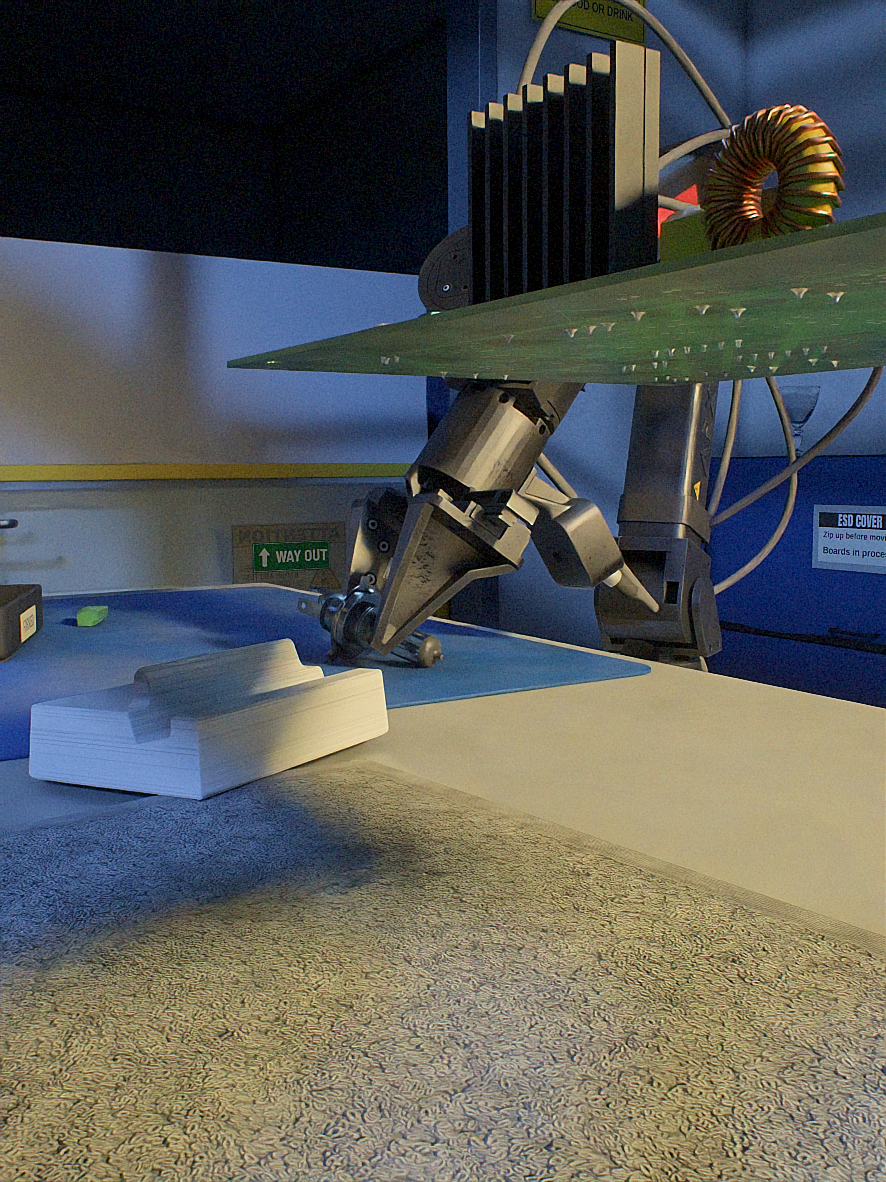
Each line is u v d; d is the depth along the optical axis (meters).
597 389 2.954
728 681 0.563
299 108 5.409
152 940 0.248
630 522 0.835
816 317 0.200
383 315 2.931
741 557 2.525
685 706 0.505
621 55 0.183
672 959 0.236
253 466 2.646
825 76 2.911
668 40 0.743
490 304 0.189
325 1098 0.185
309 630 0.738
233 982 0.227
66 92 5.155
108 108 5.288
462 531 0.576
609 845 0.308
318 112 5.324
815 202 0.168
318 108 5.321
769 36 3.055
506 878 0.284
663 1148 0.171
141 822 0.331
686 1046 0.201
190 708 0.383
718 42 3.071
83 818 0.335
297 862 0.296
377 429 2.950
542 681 0.556
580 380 0.341
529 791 0.375
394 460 2.983
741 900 0.268
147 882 0.283
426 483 0.624
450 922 0.256
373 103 4.882
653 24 0.729
